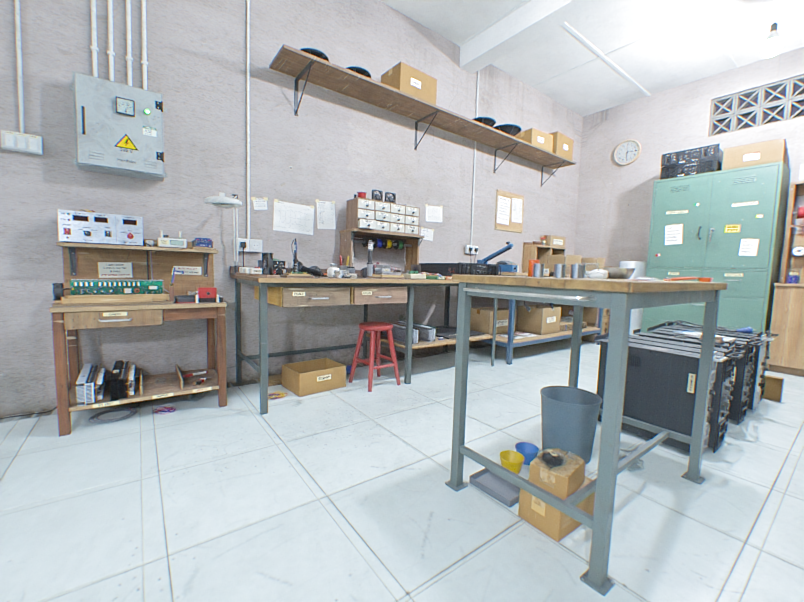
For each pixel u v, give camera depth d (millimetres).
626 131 4677
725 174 3524
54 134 1920
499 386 2687
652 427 1621
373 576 984
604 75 4049
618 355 911
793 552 1102
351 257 2847
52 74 1893
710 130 4011
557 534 1126
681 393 1712
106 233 1940
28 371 1938
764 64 3614
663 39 3390
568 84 4271
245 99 2475
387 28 3096
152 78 2154
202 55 2299
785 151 3344
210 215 2409
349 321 3122
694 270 3765
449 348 3893
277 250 2698
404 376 2691
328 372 2464
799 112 3474
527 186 4481
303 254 2822
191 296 2205
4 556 997
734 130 3847
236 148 2468
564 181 4980
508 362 3342
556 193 4885
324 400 2296
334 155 2906
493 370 3126
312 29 2709
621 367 909
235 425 1894
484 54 3396
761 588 969
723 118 3926
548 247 4540
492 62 3523
